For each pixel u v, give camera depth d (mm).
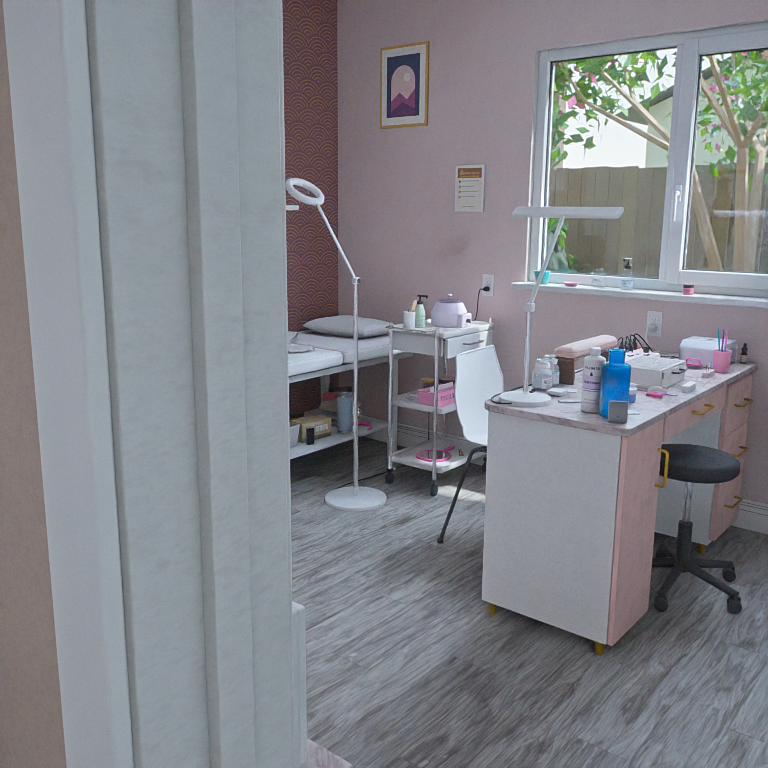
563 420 2437
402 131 4396
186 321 442
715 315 3487
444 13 4115
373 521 3588
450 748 2075
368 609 2795
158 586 452
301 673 1055
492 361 3492
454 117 4172
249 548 503
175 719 475
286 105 4353
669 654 2527
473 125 4107
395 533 3456
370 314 4748
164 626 459
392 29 4335
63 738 520
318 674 2400
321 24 4474
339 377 4989
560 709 2242
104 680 443
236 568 481
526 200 3981
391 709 2235
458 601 2858
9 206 457
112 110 390
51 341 422
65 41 374
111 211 397
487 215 4136
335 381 4976
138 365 422
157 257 422
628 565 2490
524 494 2591
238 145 453
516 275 4082
